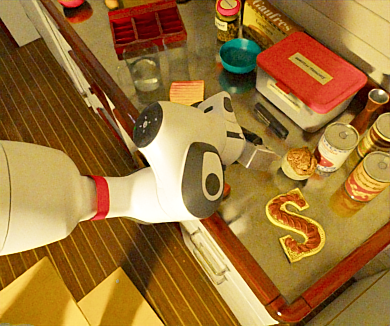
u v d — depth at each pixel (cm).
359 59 83.3
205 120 47.6
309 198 75.7
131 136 123.5
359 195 72.6
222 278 98.5
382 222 71.9
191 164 43.5
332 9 82.1
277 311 61.1
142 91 95.2
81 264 161.0
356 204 74.3
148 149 43.7
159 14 109.3
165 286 153.4
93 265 160.3
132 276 156.6
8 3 217.9
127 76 98.5
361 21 77.1
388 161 67.3
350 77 78.4
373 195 71.1
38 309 80.9
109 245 164.8
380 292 98.4
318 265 68.3
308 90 77.2
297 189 75.8
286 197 74.6
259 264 69.1
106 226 169.9
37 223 28.1
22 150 28.9
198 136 46.1
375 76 82.0
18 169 27.3
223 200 76.8
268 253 70.1
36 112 211.1
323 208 74.3
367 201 74.1
